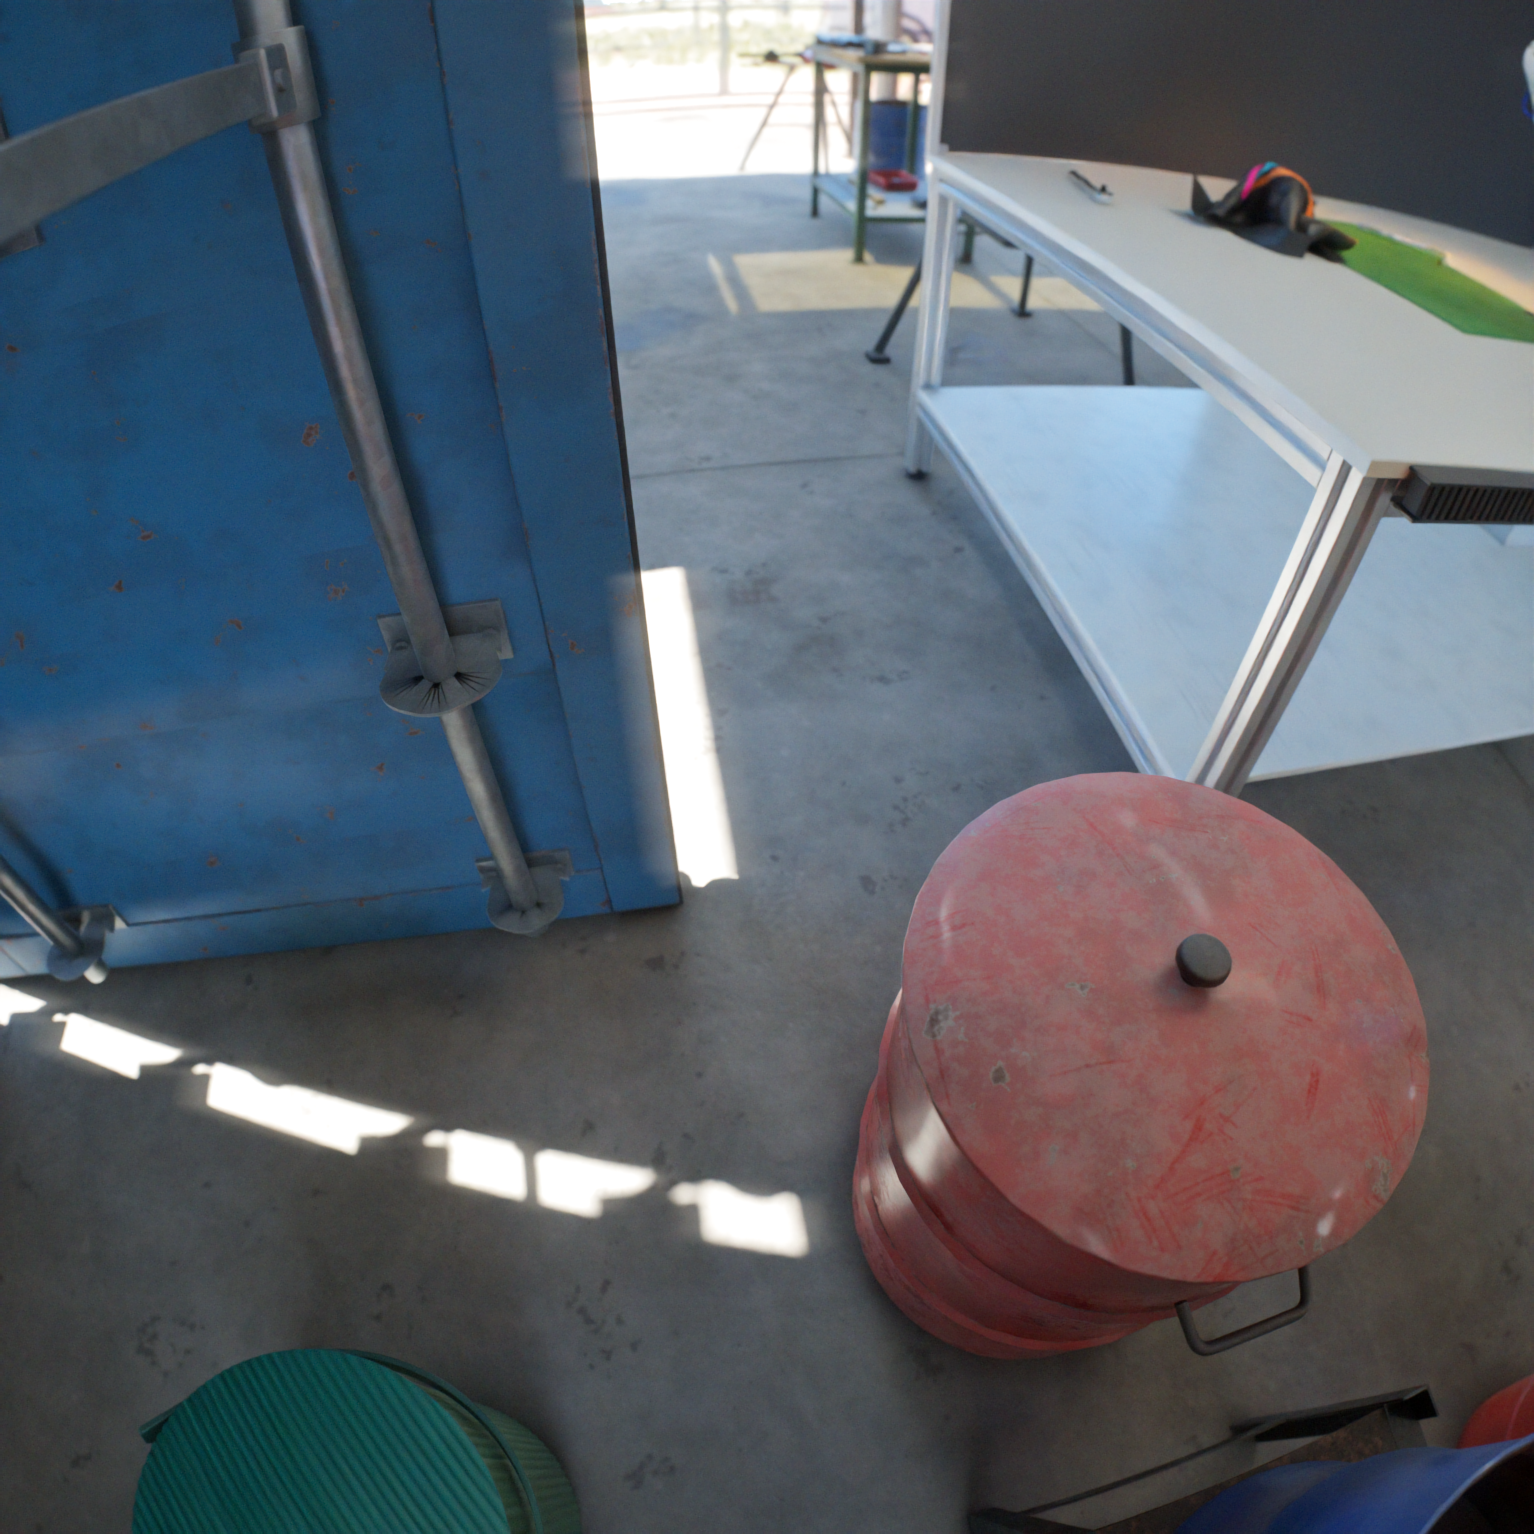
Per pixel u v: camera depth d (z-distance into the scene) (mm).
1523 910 1169
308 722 897
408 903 1103
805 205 3949
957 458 1689
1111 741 1429
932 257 1602
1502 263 1417
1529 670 1219
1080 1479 726
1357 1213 436
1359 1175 446
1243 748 925
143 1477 459
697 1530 707
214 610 741
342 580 755
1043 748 1419
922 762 1399
